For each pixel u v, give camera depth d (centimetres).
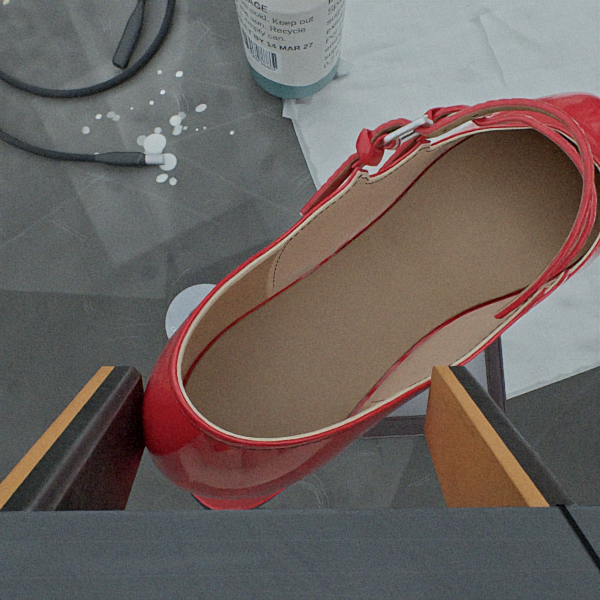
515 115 15.2
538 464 8.2
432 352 16.3
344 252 18.4
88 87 36.8
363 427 11.4
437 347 16.4
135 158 35.9
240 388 15.1
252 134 37.1
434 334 18.2
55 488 7.7
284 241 12.8
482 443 9.0
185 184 36.8
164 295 36.1
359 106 37.1
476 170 22.9
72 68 37.6
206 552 5.1
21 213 36.7
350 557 5.1
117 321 36.0
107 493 9.6
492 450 8.6
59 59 37.7
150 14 38.0
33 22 38.0
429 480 34.9
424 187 22.1
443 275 20.3
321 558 5.1
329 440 10.4
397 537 5.3
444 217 21.9
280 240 12.7
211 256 36.3
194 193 36.8
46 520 5.5
